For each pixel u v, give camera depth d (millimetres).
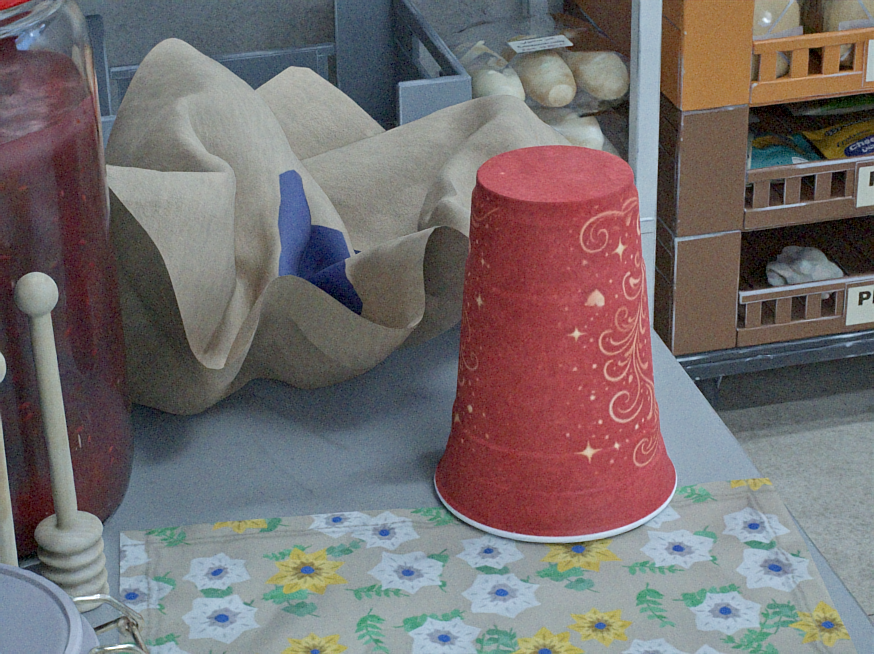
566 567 673
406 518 699
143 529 699
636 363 678
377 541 688
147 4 2428
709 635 641
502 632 643
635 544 683
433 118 862
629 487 686
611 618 649
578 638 640
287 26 2481
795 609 651
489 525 687
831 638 638
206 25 2456
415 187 853
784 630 642
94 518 658
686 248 2261
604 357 668
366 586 666
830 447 2396
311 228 821
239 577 672
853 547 2221
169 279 689
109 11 2420
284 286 706
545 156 682
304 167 828
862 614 650
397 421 757
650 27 2132
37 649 496
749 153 2329
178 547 688
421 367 791
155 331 711
